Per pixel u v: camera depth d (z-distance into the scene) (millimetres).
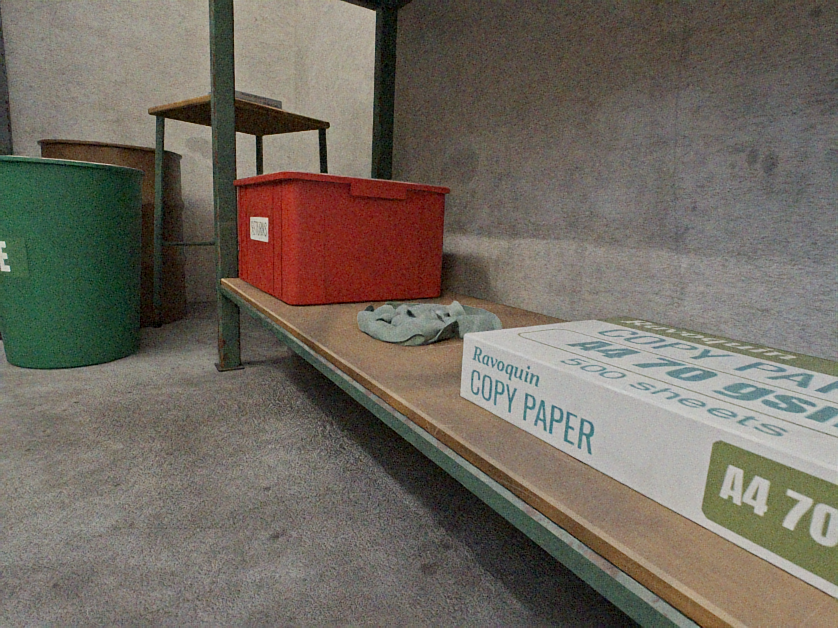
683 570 195
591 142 715
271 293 791
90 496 550
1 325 957
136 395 855
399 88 1171
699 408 235
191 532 499
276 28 1748
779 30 505
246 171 1780
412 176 1145
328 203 716
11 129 1380
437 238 842
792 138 502
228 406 830
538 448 297
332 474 628
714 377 289
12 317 933
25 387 863
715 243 575
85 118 1488
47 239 905
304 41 1704
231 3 901
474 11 920
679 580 189
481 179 932
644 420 246
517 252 861
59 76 1434
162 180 1285
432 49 1045
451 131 1004
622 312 688
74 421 738
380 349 506
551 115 776
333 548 487
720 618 173
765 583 189
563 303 778
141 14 1518
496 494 274
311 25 1638
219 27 897
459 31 962
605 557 215
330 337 545
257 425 761
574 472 270
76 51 1446
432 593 434
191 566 451
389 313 635
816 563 186
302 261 709
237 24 1675
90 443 673
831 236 479
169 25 1565
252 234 867
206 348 1172
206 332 1327
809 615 173
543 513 246
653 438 242
